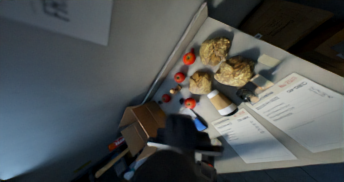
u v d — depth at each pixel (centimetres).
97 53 15.9
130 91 34.9
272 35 56.2
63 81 15.3
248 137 26.6
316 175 63.6
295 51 58.7
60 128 23.3
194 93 35.3
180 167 5.9
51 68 12.8
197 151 14.3
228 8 36.9
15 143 17.3
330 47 42.2
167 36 25.3
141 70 29.5
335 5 42.3
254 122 25.1
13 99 12.2
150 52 25.8
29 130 17.5
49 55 11.6
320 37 48.4
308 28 46.8
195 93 34.8
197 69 34.2
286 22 51.5
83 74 17.0
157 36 22.8
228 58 27.0
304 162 20.0
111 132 57.9
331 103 16.4
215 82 30.7
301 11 47.6
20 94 12.4
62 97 17.4
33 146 21.3
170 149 7.5
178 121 10.3
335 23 47.2
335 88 16.0
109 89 25.6
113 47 17.2
